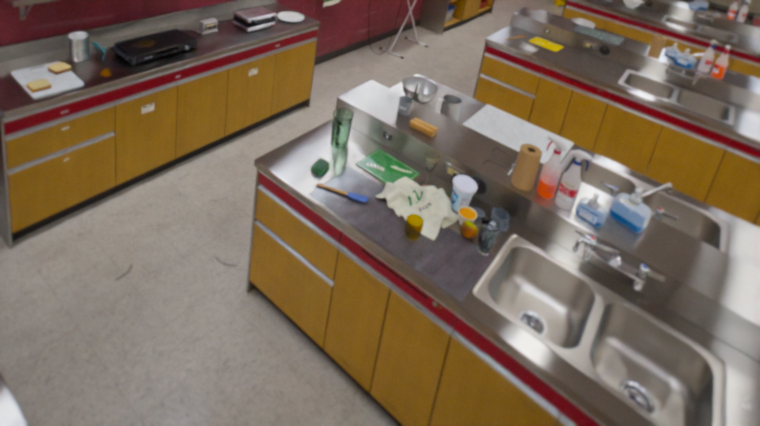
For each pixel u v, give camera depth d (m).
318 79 5.501
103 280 2.815
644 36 6.566
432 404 2.118
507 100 4.847
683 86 4.428
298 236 2.495
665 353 1.982
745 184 3.773
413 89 3.539
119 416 2.223
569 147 3.145
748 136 3.694
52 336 2.500
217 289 2.861
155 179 3.634
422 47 6.841
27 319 2.563
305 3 5.362
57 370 2.362
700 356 1.899
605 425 1.637
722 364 1.872
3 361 2.373
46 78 3.000
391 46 6.499
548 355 1.787
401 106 2.928
